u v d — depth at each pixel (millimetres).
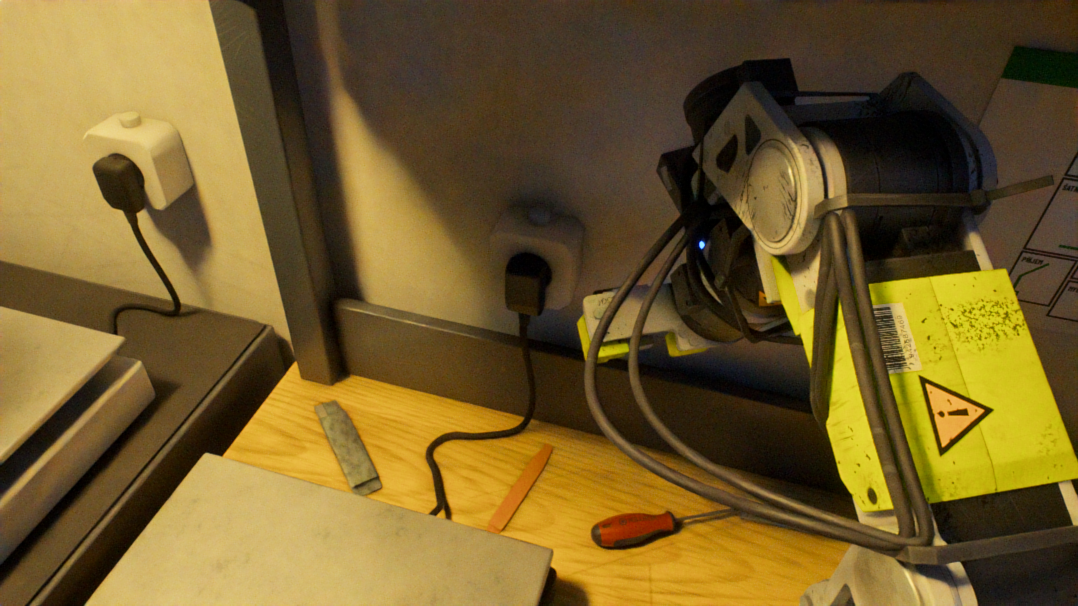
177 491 612
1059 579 243
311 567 565
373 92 627
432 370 775
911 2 474
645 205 621
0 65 727
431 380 786
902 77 320
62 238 868
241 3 527
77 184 803
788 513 246
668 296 448
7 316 692
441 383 784
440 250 715
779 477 728
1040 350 601
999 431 254
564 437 764
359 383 811
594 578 646
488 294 733
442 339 742
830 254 267
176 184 727
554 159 618
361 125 651
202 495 610
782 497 250
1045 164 510
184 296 871
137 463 681
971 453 250
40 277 877
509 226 632
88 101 724
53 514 638
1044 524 249
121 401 682
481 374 758
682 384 689
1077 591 243
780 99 364
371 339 772
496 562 573
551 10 542
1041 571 243
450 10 563
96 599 540
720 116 331
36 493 609
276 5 569
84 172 788
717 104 376
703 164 355
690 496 714
